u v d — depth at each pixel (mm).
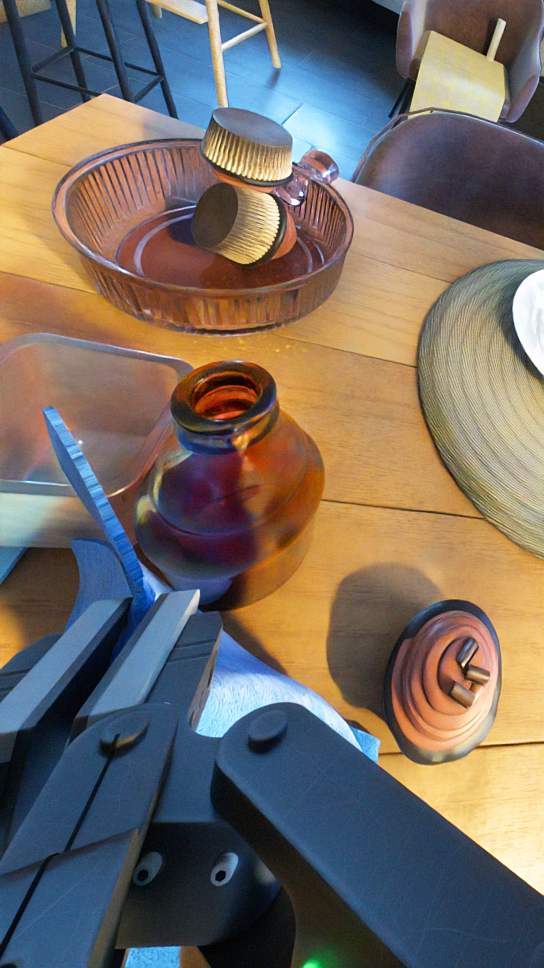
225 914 53
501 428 364
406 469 311
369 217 469
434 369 373
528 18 1840
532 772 234
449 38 1877
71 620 183
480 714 205
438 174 680
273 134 339
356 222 455
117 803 51
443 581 275
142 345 287
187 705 70
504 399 385
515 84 1749
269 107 1743
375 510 284
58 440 113
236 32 2006
